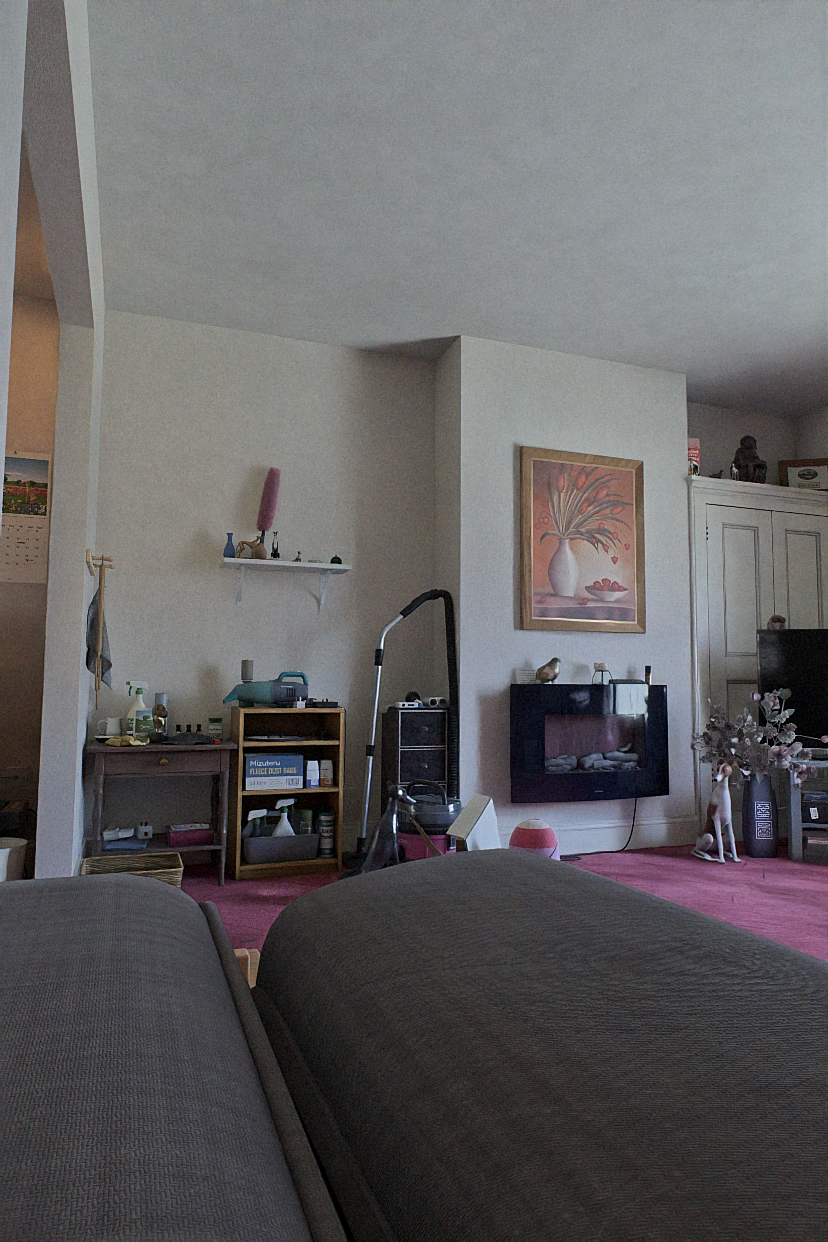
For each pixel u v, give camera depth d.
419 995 0.166
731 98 2.344
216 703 3.757
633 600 4.186
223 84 2.305
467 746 3.810
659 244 3.130
